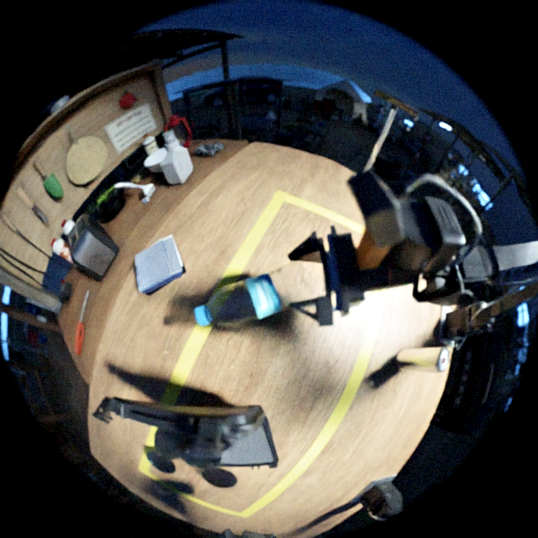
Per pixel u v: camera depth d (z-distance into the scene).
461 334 0.210
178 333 0.307
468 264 0.077
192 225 0.419
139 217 0.495
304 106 3.767
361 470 0.132
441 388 0.207
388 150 2.919
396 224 0.073
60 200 0.226
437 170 2.385
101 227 0.404
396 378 0.259
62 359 0.675
